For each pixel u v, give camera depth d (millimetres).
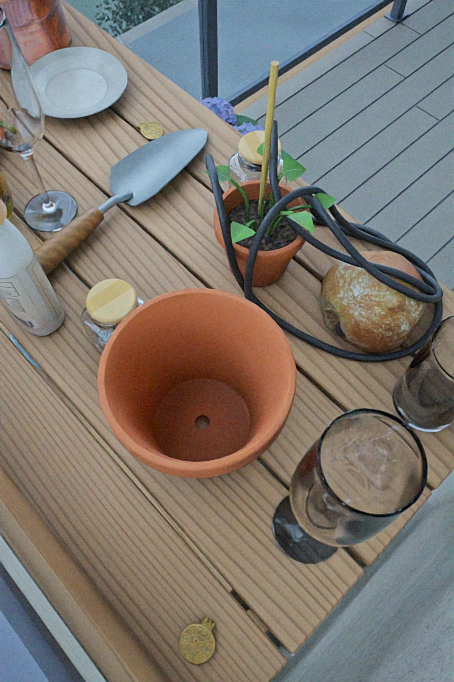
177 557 435
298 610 418
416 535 748
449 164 1595
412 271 499
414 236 1475
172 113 666
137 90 684
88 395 498
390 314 480
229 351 454
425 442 479
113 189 602
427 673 345
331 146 1626
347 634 623
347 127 1663
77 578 383
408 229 1486
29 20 648
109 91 669
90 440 478
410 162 1598
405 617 483
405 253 552
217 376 491
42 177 617
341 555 436
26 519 380
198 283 554
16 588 311
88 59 692
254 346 425
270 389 416
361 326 487
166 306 411
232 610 418
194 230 584
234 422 479
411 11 1927
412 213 1511
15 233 425
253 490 459
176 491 459
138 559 434
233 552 437
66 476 464
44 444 477
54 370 509
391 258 501
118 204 608
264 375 428
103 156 633
